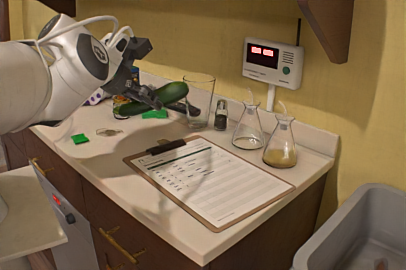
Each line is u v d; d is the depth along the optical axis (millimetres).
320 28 620
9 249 574
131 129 965
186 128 985
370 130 791
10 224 641
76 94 596
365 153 816
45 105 413
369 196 676
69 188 920
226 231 592
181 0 1096
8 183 779
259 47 887
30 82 353
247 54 921
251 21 939
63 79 577
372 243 694
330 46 674
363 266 631
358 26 736
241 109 1018
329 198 925
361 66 762
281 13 867
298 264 479
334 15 650
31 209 697
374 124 779
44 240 613
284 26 874
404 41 670
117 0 1337
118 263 835
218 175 754
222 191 698
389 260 641
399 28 668
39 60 385
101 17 503
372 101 767
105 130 952
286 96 935
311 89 875
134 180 728
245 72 944
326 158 851
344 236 616
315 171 791
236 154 855
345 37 722
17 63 334
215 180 735
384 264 631
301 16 831
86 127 966
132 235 721
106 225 807
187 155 831
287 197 707
